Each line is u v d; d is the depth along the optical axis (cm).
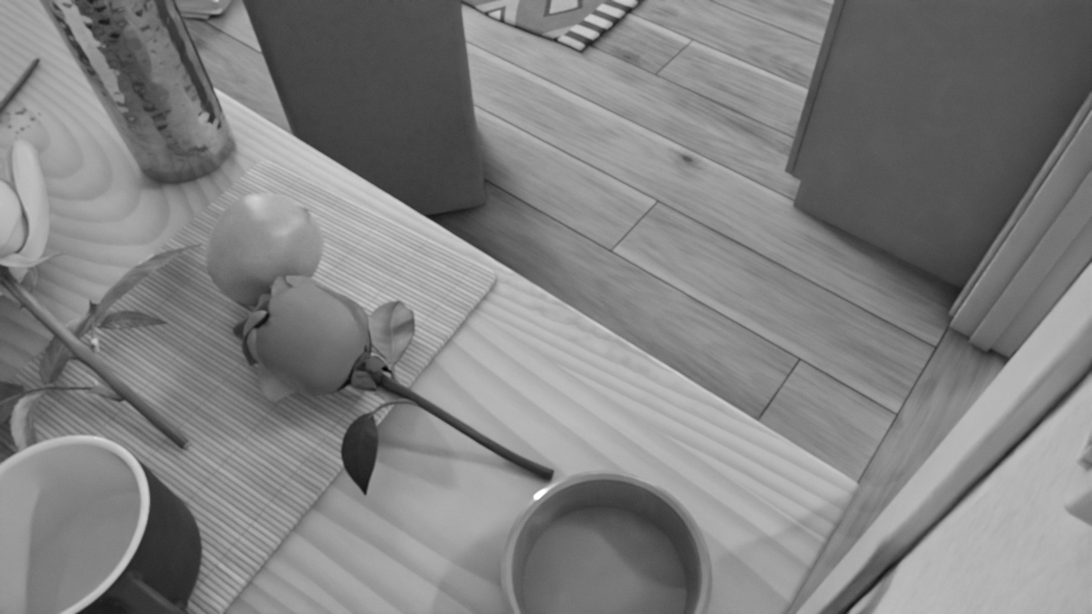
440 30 136.3
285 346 42.5
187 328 49.6
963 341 151.6
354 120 147.6
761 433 44.9
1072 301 29.6
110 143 60.4
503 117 192.1
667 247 167.0
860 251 165.2
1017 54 121.6
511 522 42.2
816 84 148.9
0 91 64.6
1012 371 33.8
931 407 143.5
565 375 47.4
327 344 42.7
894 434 140.5
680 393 46.5
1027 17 117.0
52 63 66.6
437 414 43.6
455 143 157.3
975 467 33.0
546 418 45.8
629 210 173.4
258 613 39.6
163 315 50.2
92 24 46.7
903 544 40.5
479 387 47.1
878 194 156.5
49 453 36.7
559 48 207.5
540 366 47.8
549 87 198.4
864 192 158.4
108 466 38.5
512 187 178.3
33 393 45.2
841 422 142.2
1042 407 28.5
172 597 36.7
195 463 44.1
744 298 158.8
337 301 44.3
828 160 158.8
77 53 48.8
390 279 51.5
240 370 47.7
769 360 150.2
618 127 189.1
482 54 206.8
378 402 46.2
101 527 41.3
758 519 41.9
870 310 156.4
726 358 150.7
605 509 41.7
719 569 40.4
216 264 45.9
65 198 57.1
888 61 136.2
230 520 42.1
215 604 39.6
